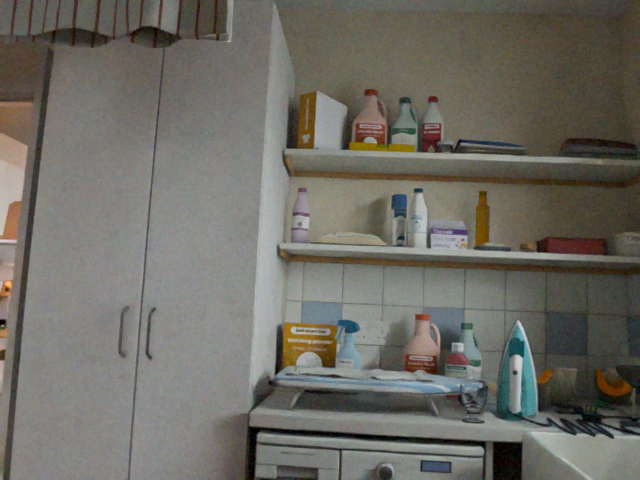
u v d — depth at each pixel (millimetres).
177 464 1523
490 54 2182
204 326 1564
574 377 1912
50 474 1545
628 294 2025
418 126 2168
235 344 1551
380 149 1953
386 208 2138
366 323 2083
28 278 1618
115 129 1654
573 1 2080
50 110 1677
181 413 1539
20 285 1734
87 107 1669
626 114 2094
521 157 1876
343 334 2091
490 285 2073
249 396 1533
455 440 1496
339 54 2226
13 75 2323
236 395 1534
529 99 2149
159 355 1563
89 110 1668
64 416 1562
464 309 2071
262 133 1619
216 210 1601
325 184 2167
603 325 2026
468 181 2116
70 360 1580
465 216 2113
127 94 1665
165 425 1538
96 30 939
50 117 1675
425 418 1505
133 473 1529
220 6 931
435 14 2218
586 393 2003
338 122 2085
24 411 1572
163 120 1646
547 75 2155
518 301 2059
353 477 1432
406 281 2098
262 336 1697
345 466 1437
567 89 2143
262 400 1742
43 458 1552
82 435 1552
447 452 1423
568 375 1906
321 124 2003
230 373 1543
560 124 2128
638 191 1983
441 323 2070
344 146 2112
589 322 2031
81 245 1618
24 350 1593
